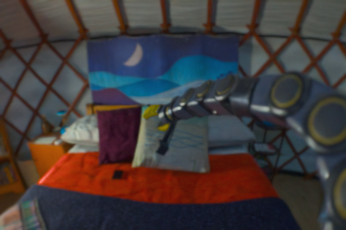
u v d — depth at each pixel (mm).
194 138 1129
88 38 1646
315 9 1091
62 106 1802
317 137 112
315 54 1427
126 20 1586
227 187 938
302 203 1416
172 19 1591
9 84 1506
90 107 1716
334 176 90
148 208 785
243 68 1721
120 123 1204
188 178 1028
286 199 1508
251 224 668
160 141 380
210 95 284
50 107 1755
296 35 1431
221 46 1606
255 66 1683
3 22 1115
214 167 1128
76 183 952
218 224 689
